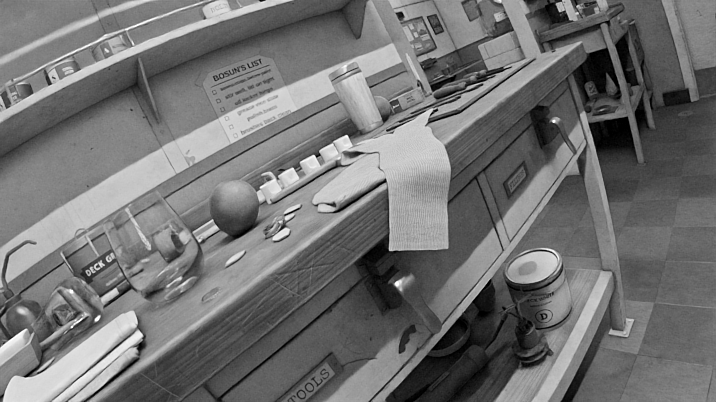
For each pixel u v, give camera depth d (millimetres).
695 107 1890
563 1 1838
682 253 1036
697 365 683
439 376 892
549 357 783
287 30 936
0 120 432
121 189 695
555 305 829
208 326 250
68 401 191
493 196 527
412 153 405
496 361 864
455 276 469
